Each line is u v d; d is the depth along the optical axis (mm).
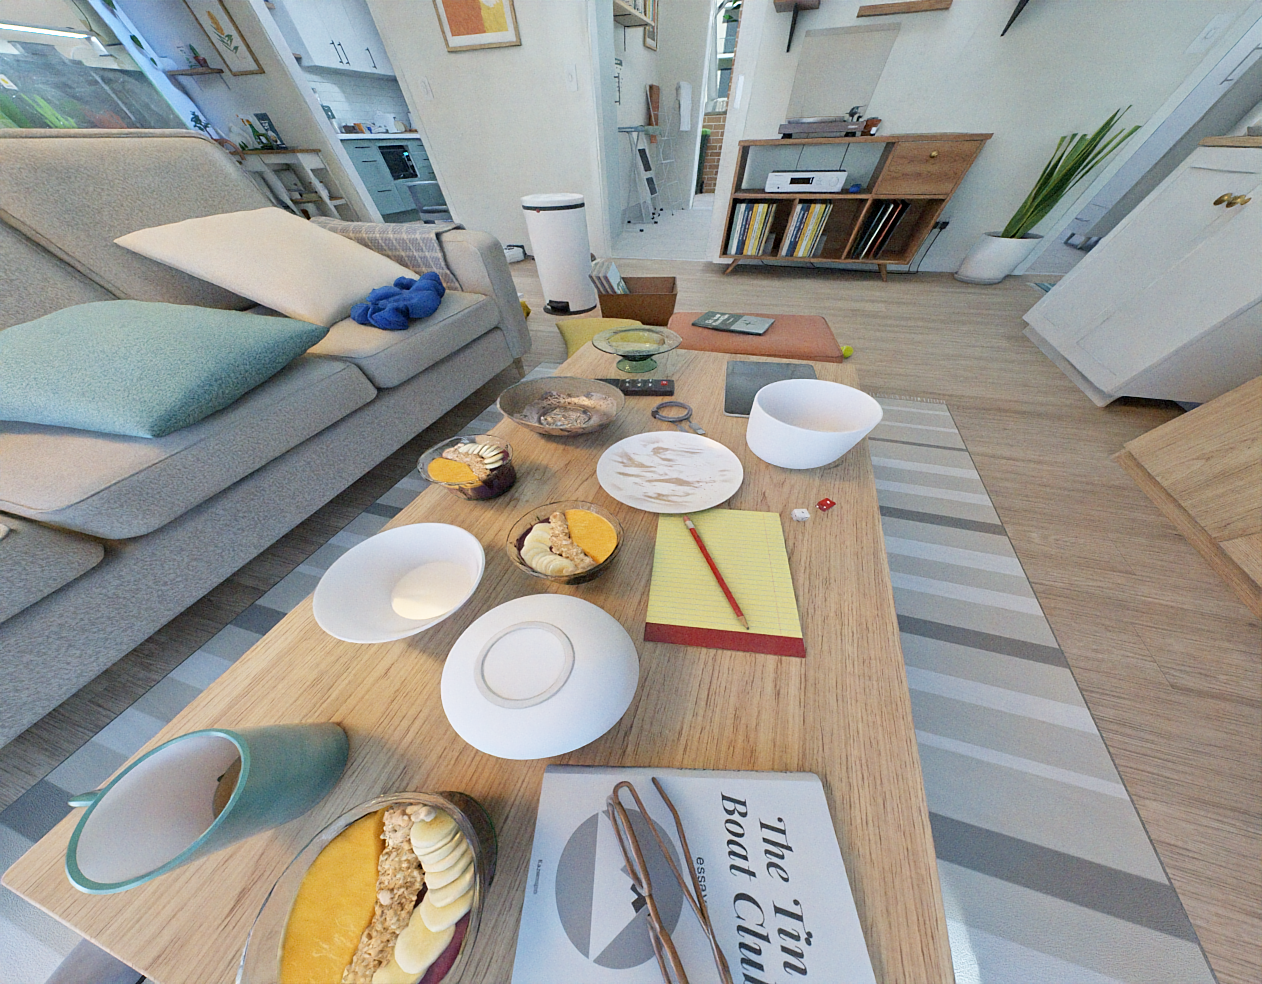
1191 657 669
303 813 248
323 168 2943
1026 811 520
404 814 213
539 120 2340
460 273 1085
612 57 2390
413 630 290
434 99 2381
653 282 1958
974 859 487
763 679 310
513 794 259
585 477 501
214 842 190
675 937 200
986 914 453
